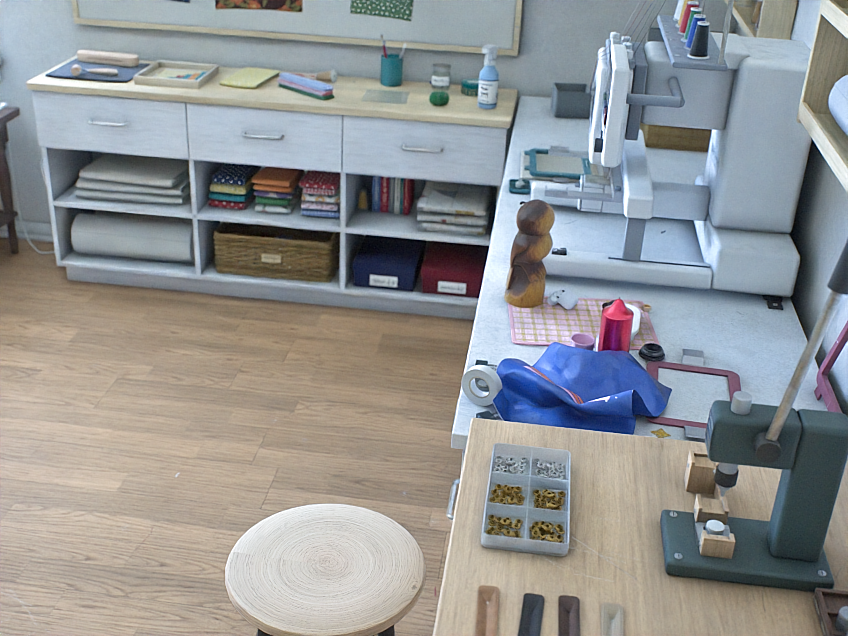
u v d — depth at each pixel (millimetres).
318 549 1711
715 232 2377
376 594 1621
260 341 3639
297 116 3518
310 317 3815
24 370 3401
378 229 3699
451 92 3694
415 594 1625
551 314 2220
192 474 2939
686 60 2136
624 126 2305
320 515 1786
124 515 2767
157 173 3817
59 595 2492
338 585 1637
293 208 3822
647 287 2369
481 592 1249
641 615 1230
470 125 3452
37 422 3137
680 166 3138
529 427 1578
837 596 1253
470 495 1422
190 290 3957
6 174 4042
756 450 1204
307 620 1564
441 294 3801
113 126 3586
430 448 3103
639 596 1259
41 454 2994
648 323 2202
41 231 4317
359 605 1598
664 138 3269
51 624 2407
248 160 3613
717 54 2197
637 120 2320
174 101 3554
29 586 2515
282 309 3862
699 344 2136
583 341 2065
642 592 1265
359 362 3538
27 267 4090
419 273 3959
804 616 1240
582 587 1269
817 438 1214
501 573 1285
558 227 2666
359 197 3849
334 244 3847
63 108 3618
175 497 2844
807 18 2591
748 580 1280
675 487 1458
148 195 3812
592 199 2363
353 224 3731
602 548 1335
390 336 3712
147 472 2939
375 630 1563
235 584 1625
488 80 3475
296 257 3811
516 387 1909
